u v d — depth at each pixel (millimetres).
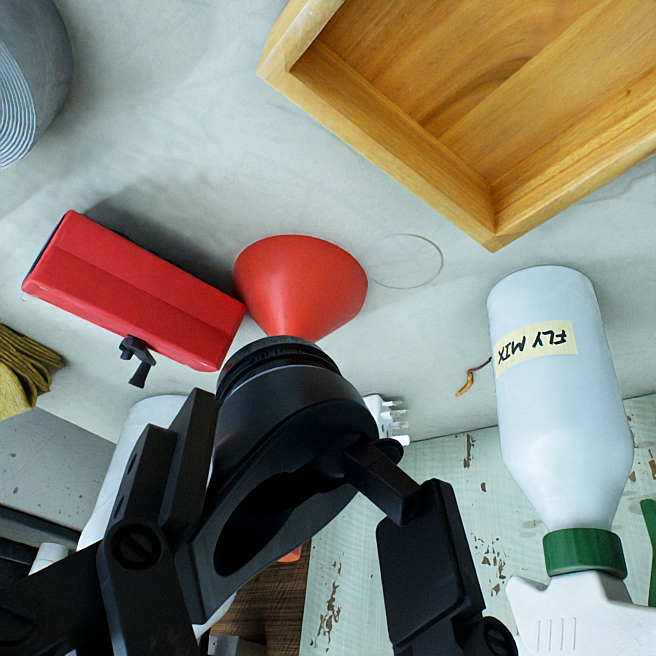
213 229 371
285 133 306
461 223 278
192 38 268
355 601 539
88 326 480
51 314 471
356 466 167
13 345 492
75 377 558
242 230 369
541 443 299
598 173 247
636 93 248
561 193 258
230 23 260
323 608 556
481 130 281
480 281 387
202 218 364
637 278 370
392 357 474
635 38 238
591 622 258
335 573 570
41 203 367
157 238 383
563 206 264
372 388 520
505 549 481
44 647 88
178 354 381
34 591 93
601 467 289
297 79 226
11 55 233
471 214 275
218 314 376
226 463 147
